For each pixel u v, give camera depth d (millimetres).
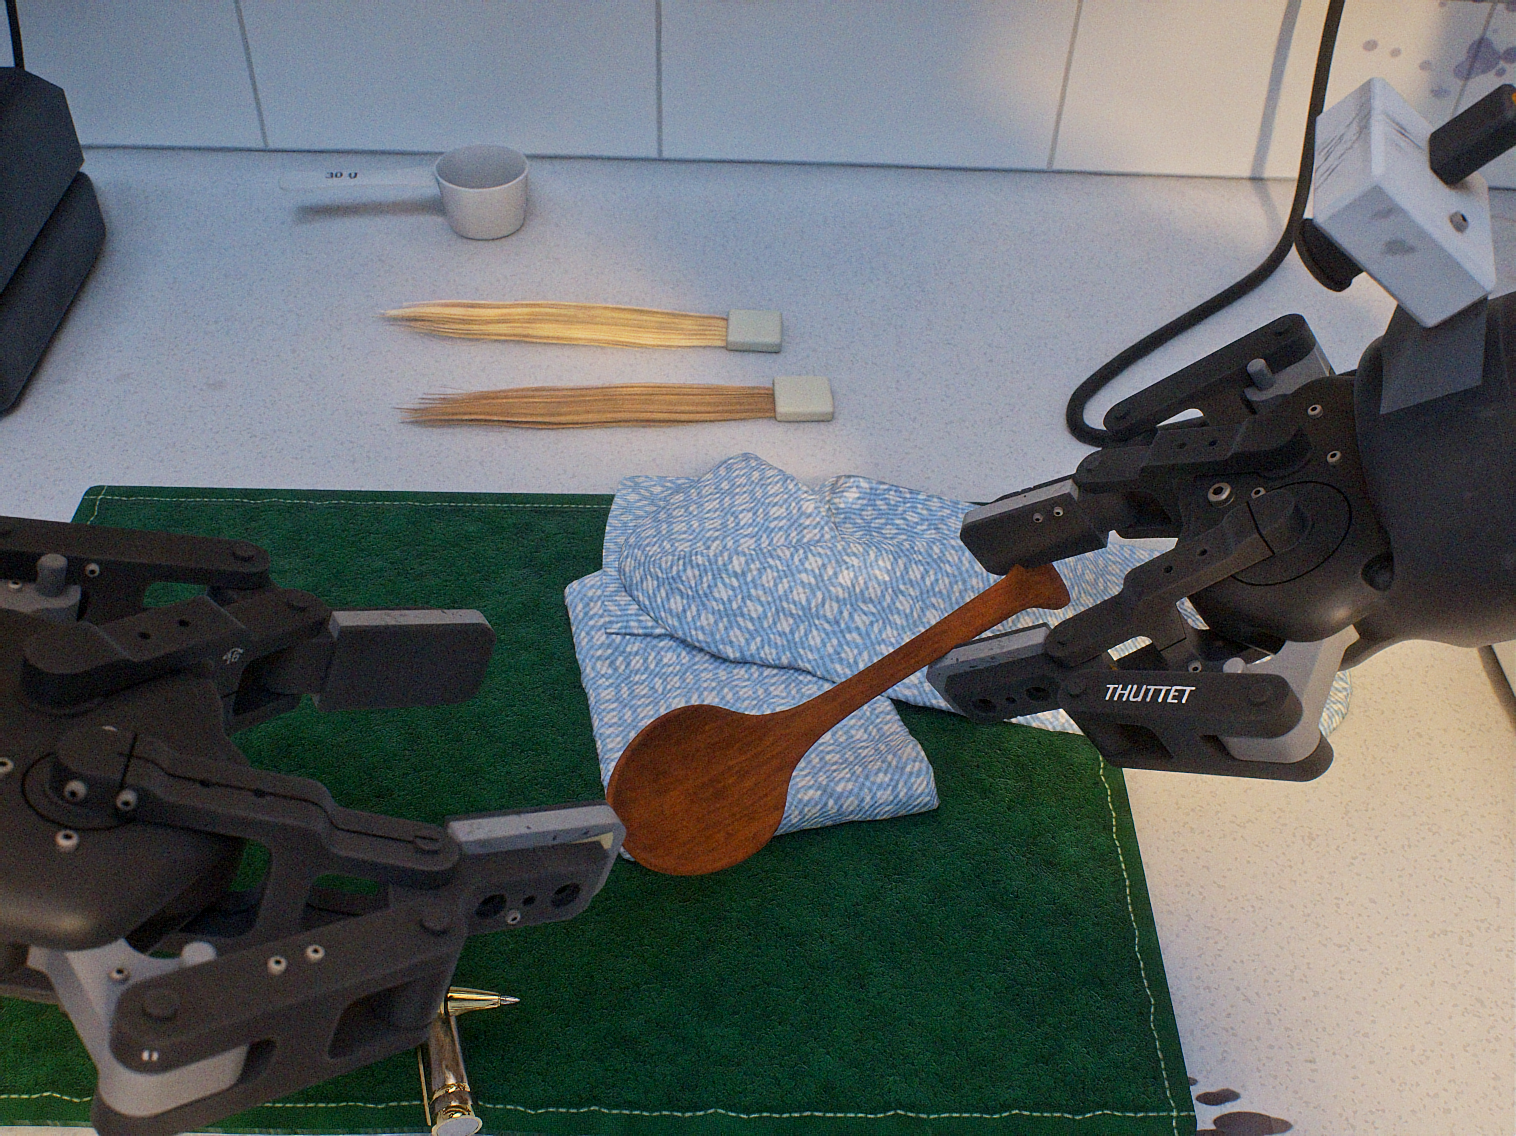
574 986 425
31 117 603
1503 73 730
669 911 444
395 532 556
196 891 252
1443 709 516
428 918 248
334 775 475
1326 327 680
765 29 715
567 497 573
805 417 614
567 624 525
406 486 580
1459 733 509
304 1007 228
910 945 438
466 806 468
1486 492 302
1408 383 308
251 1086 231
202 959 226
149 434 596
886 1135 397
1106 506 408
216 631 285
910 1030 419
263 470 583
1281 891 461
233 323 652
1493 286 280
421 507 566
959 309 679
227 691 297
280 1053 231
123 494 565
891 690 497
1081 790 481
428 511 564
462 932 251
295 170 746
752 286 686
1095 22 713
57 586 294
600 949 434
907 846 463
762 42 720
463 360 638
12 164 588
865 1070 410
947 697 402
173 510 560
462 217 694
